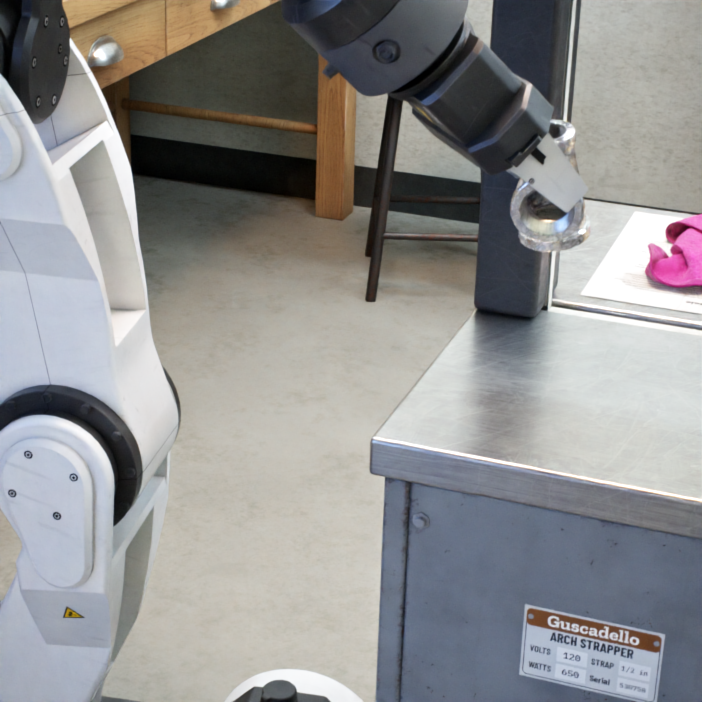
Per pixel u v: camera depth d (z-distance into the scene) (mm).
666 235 1555
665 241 1557
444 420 1200
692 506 1103
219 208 3918
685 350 1328
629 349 1326
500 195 1344
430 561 1198
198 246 3681
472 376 1271
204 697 2158
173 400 1495
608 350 1323
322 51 960
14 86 1301
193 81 3989
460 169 3834
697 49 3543
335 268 3581
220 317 3316
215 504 2623
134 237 1436
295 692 1754
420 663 1235
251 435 2846
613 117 3663
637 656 1167
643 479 1126
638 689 1177
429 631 1221
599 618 1166
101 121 1426
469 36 973
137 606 1586
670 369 1293
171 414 1487
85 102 1422
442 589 1203
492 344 1328
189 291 3437
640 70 3603
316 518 2592
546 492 1138
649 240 1558
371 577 2438
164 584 2404
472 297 3450
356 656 2252
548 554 1162
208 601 2366
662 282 1441
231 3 2986
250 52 3909
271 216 3876
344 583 2420
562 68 1312
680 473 1135
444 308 3391
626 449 1166
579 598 1166
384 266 3600
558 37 1283
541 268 1362
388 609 1227
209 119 3911
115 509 1419
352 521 2586
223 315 3325
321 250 3679
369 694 2174
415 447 1162
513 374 1276
